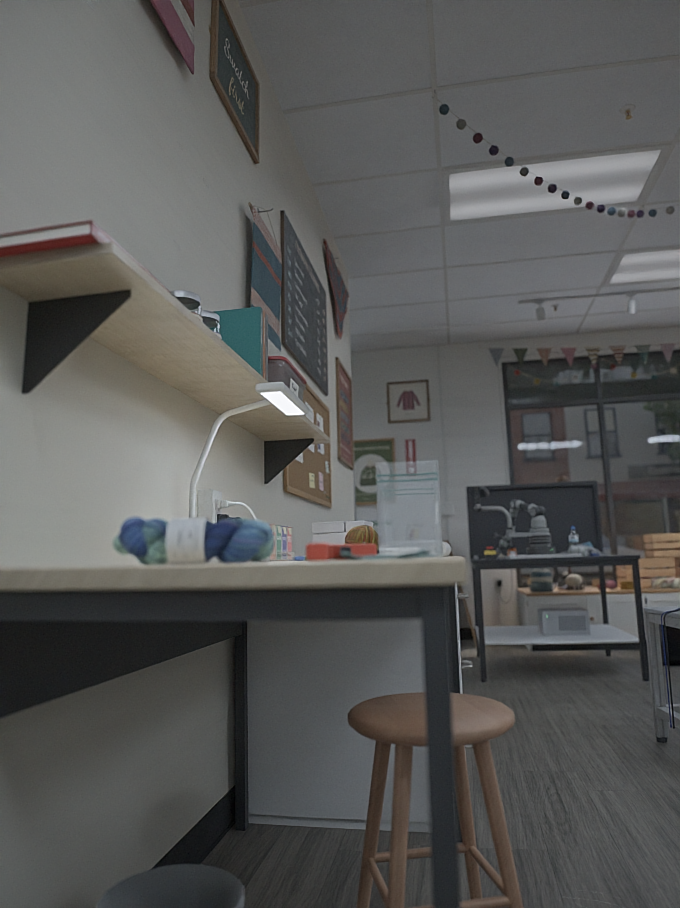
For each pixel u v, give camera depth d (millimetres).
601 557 3726
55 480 1092
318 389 3344
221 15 2070
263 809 1785
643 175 3443
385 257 4373
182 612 775
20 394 1013
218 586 753
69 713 1087
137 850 1273
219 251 1970
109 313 1004
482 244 4217
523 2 2325
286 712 1819
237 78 2211
